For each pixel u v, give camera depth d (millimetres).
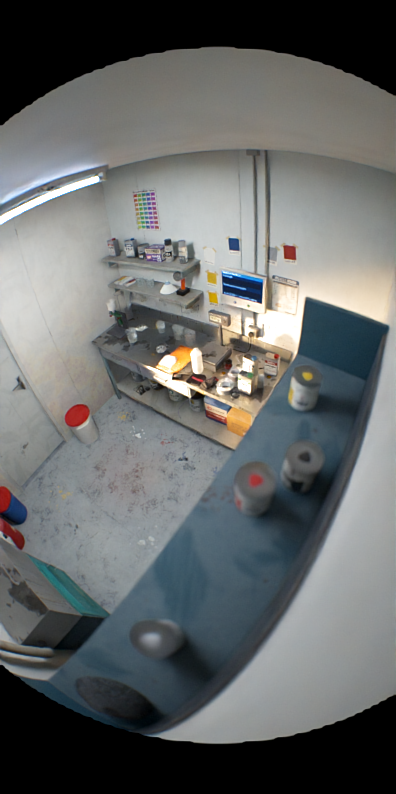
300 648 202
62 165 402
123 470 2816
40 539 2238
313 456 787
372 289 1613
